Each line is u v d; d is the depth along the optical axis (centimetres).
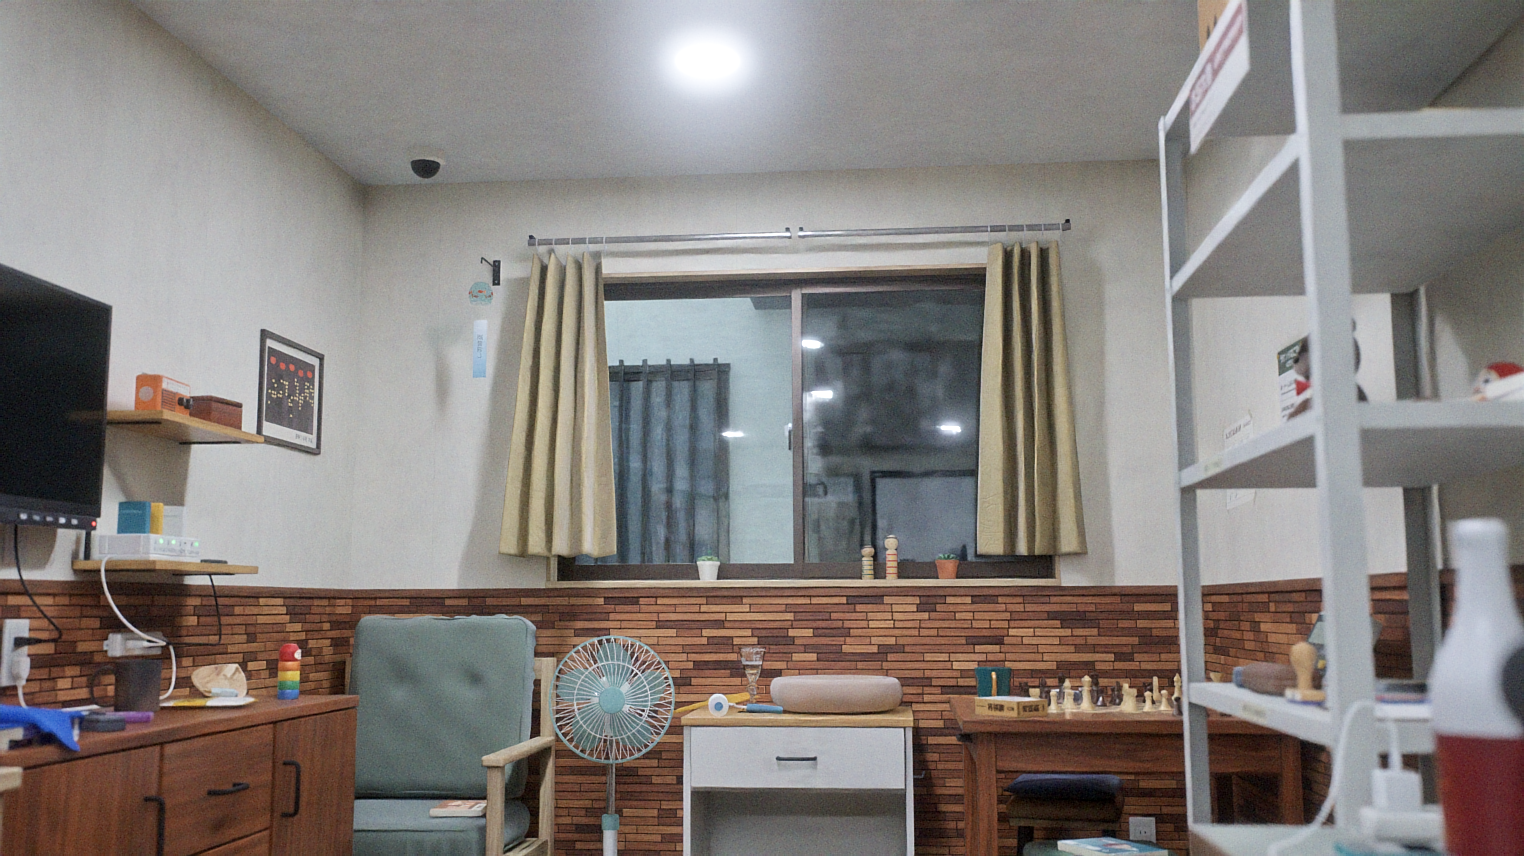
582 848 406.6
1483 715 98.3
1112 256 413.8
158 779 232.3
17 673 257.5
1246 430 348.2
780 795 401.5
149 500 310.3
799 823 400.0
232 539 348.9
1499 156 161.3
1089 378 410.0
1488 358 207.0
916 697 402.7
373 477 427.8
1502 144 157.1
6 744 197.2
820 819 399.5
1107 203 416.0
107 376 281.1
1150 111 376.2
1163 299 410.7
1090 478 406.3
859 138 397.2
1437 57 203.9
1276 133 236.5
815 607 408.7
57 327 264.4
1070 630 400.6
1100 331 411.4
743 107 372.2
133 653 295.5
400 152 408.1
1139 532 402.9
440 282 433.6
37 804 198.3
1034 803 362.3
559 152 408.5
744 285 434.7
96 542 289.4
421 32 322.9
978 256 417.8
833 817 399.2
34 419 256.9
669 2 307.4
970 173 421.3
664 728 378.0
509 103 368.7
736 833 401.4
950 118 381.1
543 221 432.8
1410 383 230.6
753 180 427.7
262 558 365.3
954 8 310.9
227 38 326.0
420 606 420.6
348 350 425.5
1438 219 187.6
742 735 364.3
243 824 260.6
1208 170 386.0
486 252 433.4
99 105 293.1
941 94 363.2
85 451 272.9
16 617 262.0
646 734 409.3
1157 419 406.5
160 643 291.6
